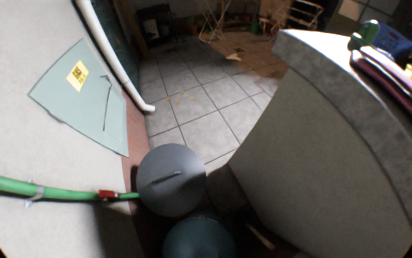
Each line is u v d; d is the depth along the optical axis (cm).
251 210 60.3
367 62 7.1
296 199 20.7
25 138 8.6
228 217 58.9
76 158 21.0
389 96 5.2
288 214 24.6
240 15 257.6
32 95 11.5
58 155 15.7
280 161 24.3
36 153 10.2
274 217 33.7
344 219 8.4
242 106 112.2
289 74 15.5
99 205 20.8
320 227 13.2
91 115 33.7
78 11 29.0
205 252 22.5
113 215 23.2
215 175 76.5
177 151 47.2
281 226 29.7
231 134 95.3
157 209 33.6
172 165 42.5
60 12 18.5
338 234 8.7
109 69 59.5
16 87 7.6
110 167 34.3
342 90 8.5
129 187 39.4
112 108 51.9
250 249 34.5
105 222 19.0
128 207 31.8
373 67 6.4
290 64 14.3
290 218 23.9
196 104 115.4
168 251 23.7
